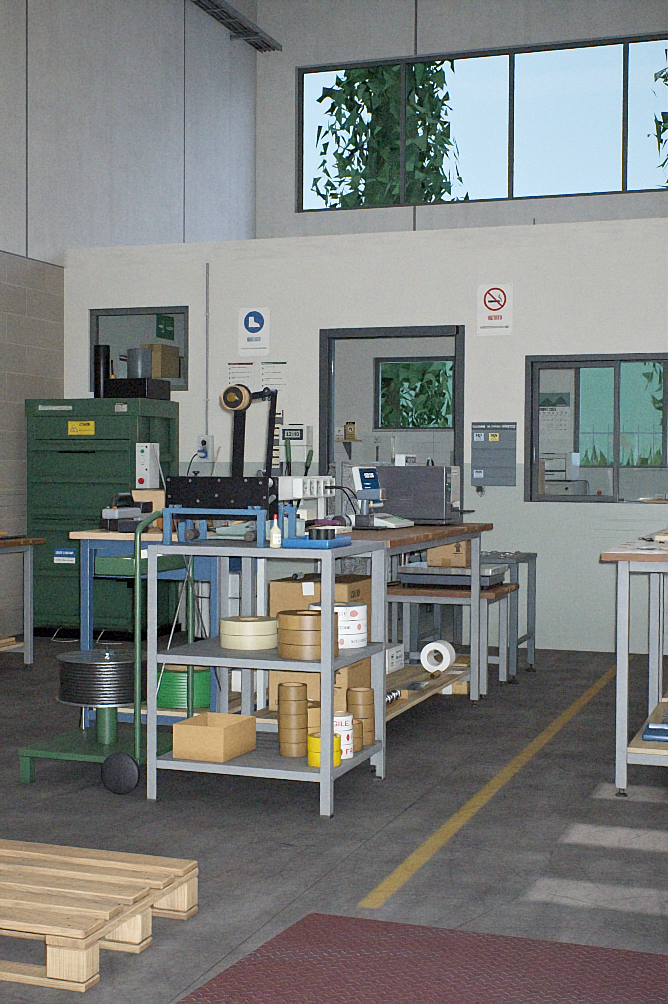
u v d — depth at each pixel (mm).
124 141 10932
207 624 9209
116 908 3264
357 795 4968
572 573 8914
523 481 9006
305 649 4711
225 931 3514
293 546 4702
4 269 9364
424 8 12861
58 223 10012
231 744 4858
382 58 13022
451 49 12784
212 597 5547
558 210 12490
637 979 3152
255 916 3632
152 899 3407
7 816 4644
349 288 9372
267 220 13425
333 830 4491
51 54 9890
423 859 4166
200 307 9740
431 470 6472
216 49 12545
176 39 11775
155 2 11400
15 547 7811
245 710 5500
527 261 8966
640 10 12212
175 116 11778
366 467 6299
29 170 9640
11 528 9489
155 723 4841
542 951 3356
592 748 5820
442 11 12804
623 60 12344
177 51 11797
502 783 5169
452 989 3040
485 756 5647
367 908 3703
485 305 9060
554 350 8921
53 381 9978
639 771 5386
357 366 13153
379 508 6559
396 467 6529
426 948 3353
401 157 13043
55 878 3486
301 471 9516
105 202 10659
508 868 4078
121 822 4575
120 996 3081
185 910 3594
